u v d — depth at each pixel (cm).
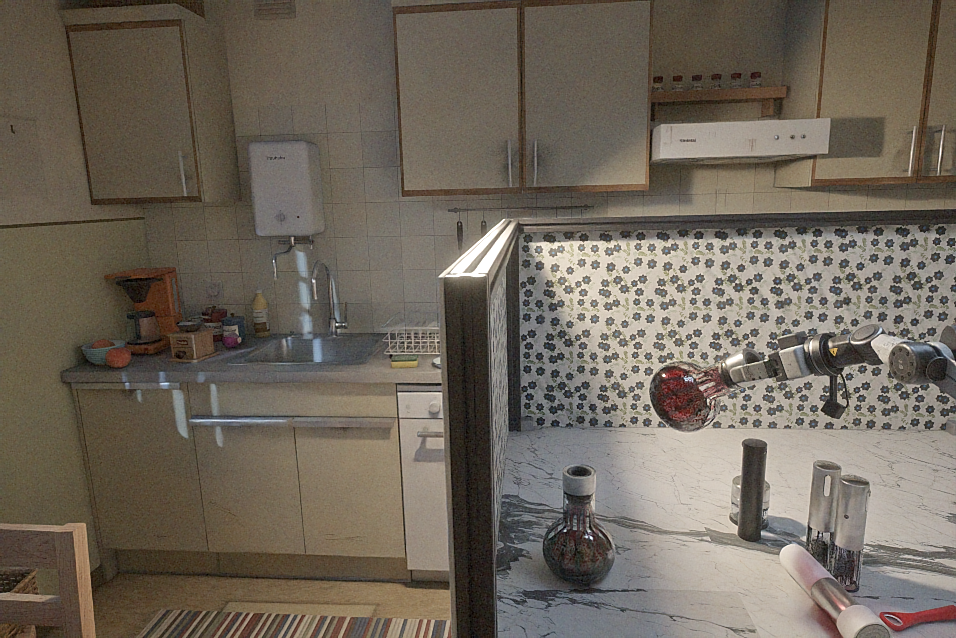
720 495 147.6
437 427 216.8
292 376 214.9
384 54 249.8
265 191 245.6
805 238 175.2
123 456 231.9
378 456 222.4
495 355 128.0
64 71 226.4
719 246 177.7
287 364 223.9
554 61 213.5
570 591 113.4
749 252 177.3
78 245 232.5
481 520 59.2
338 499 227.4
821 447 173.2
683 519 137.2
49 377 218.1
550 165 220.6
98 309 242.9
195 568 246.7
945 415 181.7
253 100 258.2
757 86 232.4
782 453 170.0
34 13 213.0
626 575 117.7
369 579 240.3
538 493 150.9
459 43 215.1
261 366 222.9
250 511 231.8
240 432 225.5
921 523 133.1
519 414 189.4
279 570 243.4
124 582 243.5
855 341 89.4
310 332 275.9
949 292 174.6
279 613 222.8
